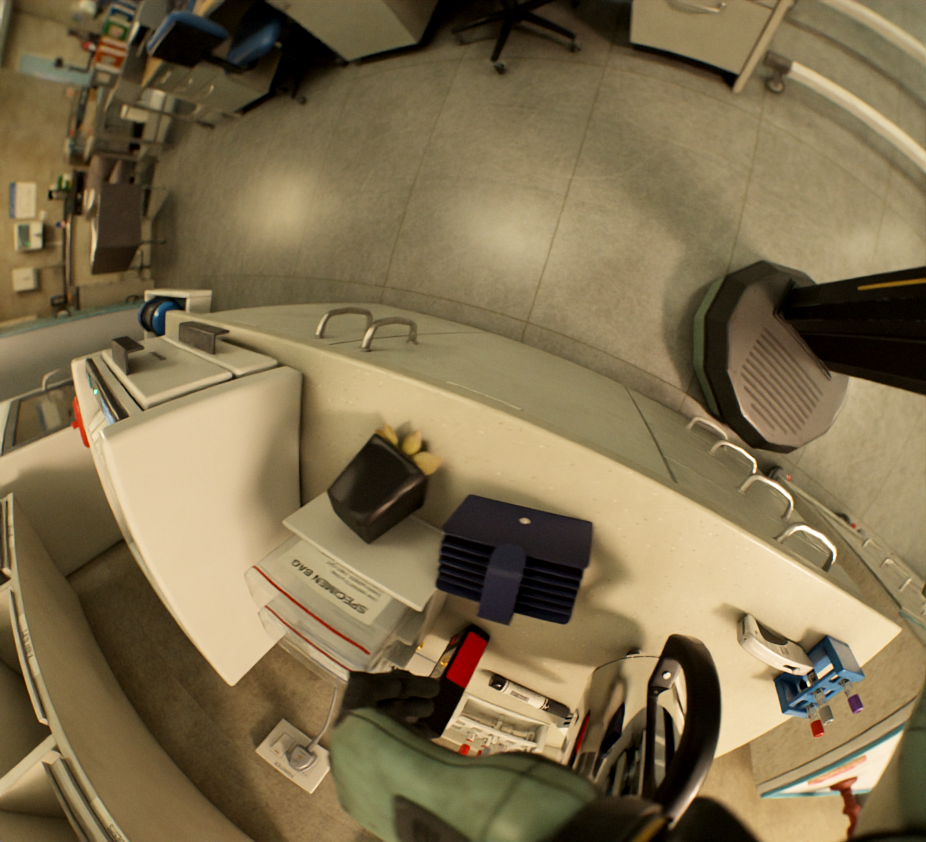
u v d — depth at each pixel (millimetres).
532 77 537
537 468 258
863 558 324
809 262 485
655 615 267
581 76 481
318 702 445
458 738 448
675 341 851
